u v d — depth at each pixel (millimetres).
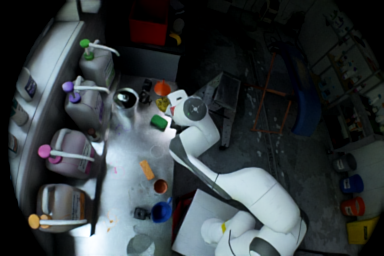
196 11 3256
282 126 2549
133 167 968
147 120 1101
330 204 2399
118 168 942
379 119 2163
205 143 523
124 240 817
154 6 1394
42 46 664
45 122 645
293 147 2590
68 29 740
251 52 3213
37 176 605
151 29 1236
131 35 1263
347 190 2466
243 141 2358
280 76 3189
